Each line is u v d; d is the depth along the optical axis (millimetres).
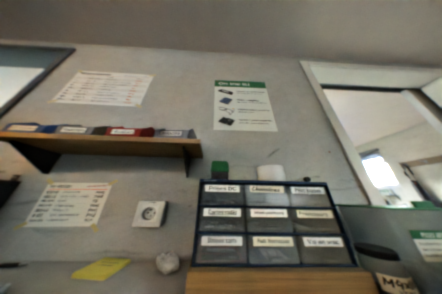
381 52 845
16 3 661
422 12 662
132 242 354
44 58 822
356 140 2096
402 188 1737
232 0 636
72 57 758
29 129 348
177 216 389
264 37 779
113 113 570
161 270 286
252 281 207
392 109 1369
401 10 657
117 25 739
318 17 689
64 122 535
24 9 682
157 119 565
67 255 335
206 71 753
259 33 761
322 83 1036
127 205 397
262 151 512
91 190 411
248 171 469
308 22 709
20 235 350
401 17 682
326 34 759
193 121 569
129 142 349
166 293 225
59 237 352
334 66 828
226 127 557
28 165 442
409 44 799
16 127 347
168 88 666
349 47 821
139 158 473
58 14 699
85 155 469
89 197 401
